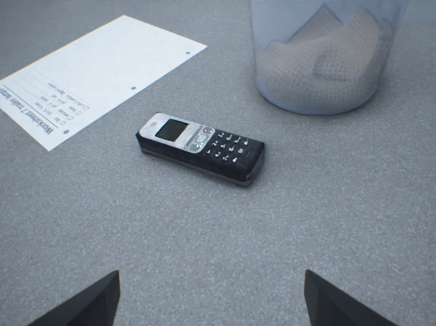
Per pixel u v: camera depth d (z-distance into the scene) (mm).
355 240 284
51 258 298
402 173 326
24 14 678
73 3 691
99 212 327
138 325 254
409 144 351
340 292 102
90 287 103
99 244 303
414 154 341
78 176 362
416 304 245
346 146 356
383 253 274
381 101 400
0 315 267
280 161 351
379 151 348
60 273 287
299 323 245
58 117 433
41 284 282
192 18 590
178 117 379
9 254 304
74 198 342
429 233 282
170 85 460
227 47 514
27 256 301
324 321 101
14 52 570
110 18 622
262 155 349
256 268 275
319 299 105
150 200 331
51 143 400
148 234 306
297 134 375
